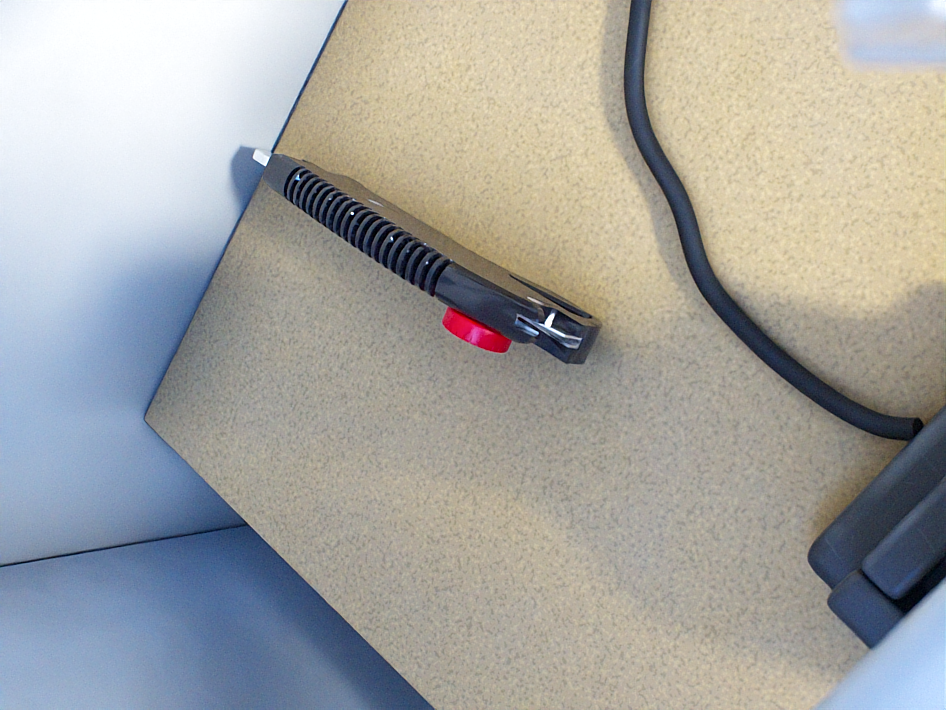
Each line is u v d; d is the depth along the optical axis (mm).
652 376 365
